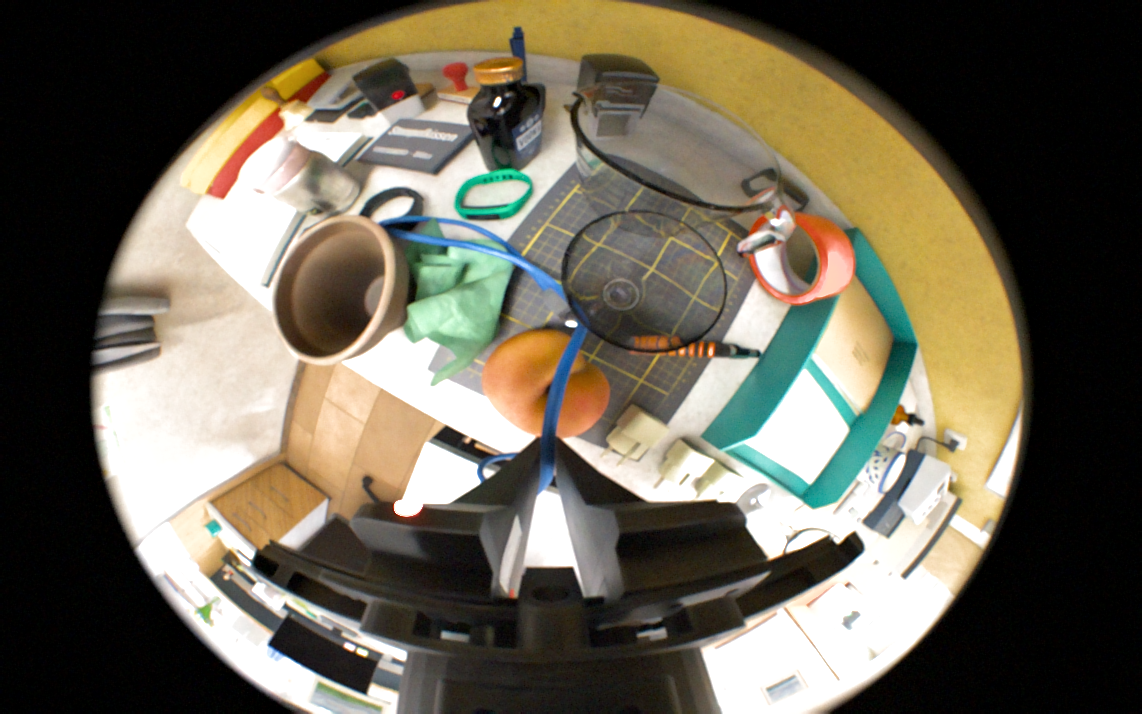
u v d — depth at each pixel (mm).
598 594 54
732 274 231
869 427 247
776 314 243
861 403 258
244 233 165
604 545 53
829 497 250
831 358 240
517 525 71
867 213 138
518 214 214
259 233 171
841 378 246
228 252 167
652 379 249
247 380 707
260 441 905
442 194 204
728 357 233
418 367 239
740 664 1538
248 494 756
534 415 174
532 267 185
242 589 438
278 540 693
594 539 60
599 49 90
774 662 1177
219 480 591
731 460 276
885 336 239
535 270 186
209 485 512
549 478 119
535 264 223
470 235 216
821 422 268
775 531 316
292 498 980
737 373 255
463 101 164
